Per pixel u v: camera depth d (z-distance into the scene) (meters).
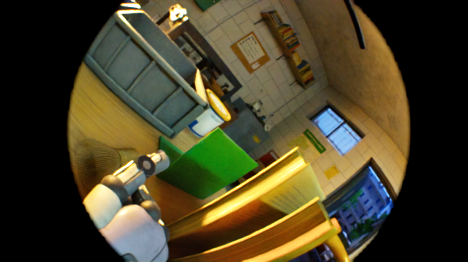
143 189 0.095
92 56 0.193
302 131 3.137
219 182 0.309
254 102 2.818
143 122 0.313
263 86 2.983
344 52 2.018
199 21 2.025
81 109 0.160
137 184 0.082
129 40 0.217
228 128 2.796
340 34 1.779
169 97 0.310
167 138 0.363
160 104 0.317
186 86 0.306
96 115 0.193
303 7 2.045
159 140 0.331
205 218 0.172
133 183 0.079
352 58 1.919
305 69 2.689
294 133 3.223
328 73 3.041
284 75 2.954
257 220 0.188
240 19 2.160
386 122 1.874
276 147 3.282
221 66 1.012
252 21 2.220
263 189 0.156
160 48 0.438
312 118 3.341
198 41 0.811
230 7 2.001
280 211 0.191
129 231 0.052
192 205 0.293
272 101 3.233
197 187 0.302
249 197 0.159
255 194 0.157
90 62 0.193
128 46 0.224
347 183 2.238
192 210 0.282
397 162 1.610
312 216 0.117
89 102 0.185
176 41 1.553
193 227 0.171
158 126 0.339
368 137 2.227
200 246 0.211
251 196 0.159
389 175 1.635
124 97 0.273
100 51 0.199
